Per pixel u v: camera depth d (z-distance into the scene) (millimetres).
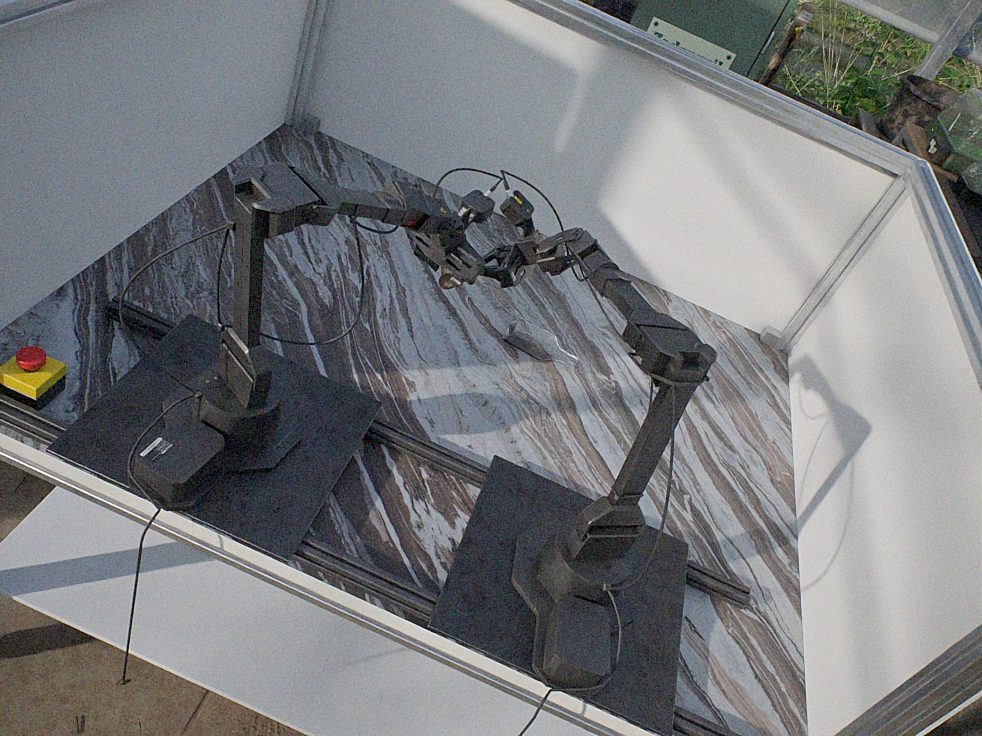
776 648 1415
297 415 1387
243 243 1072
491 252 1449
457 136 2108
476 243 2052
